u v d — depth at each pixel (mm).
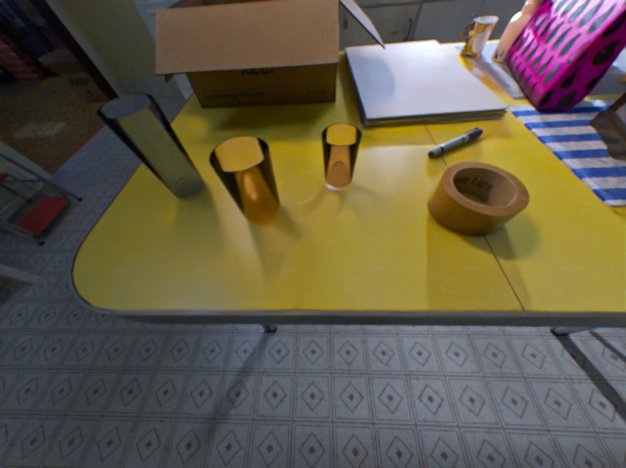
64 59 2256
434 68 552
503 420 734
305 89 498
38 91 2696
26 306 1068
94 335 970
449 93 472
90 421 796
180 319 276
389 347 876
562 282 245
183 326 970
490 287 246
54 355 932
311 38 373
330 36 371
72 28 1826
